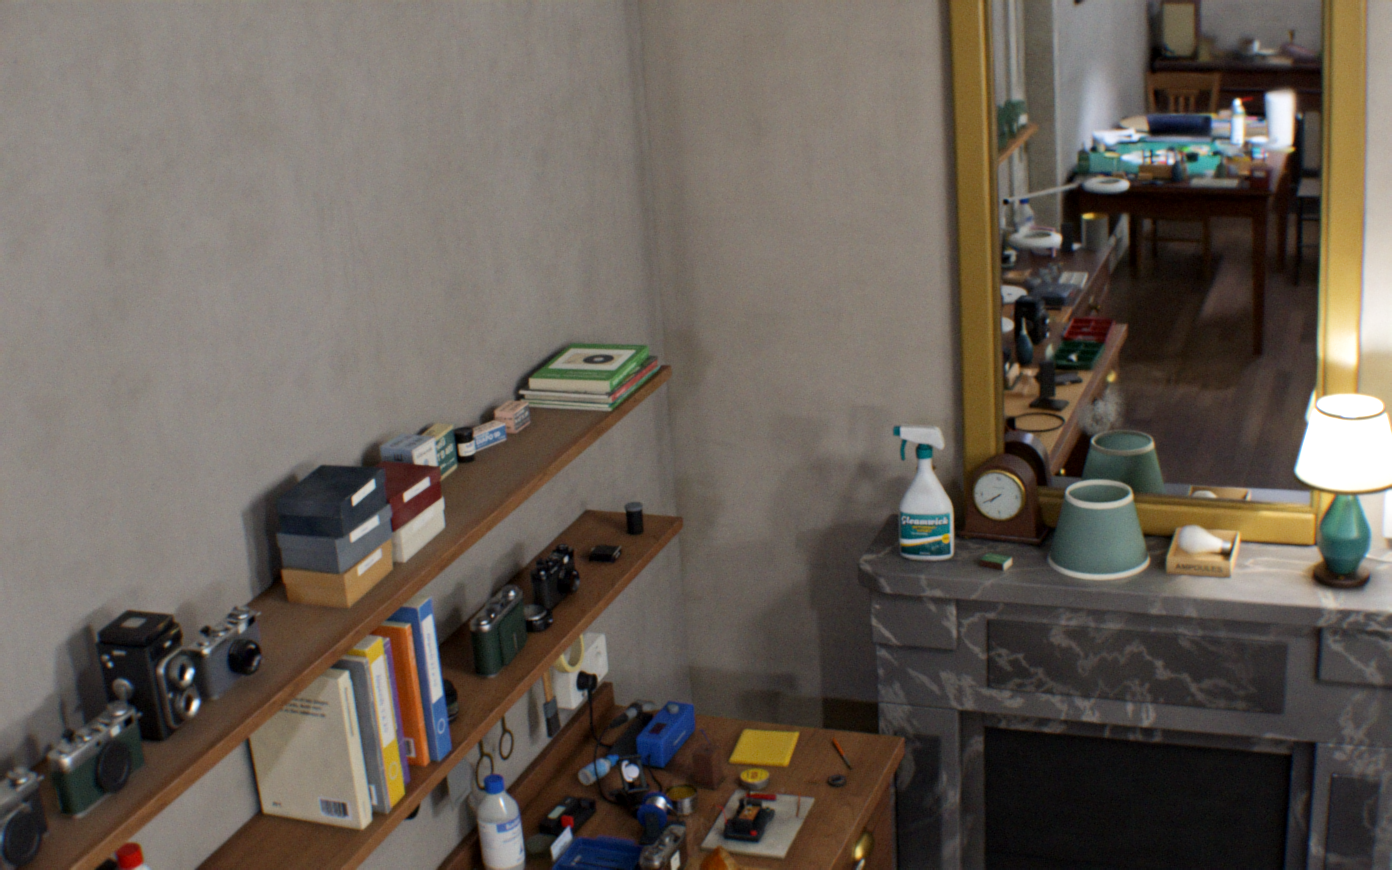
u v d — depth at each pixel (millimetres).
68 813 2100
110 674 2258
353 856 2571
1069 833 3889
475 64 3206
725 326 4011
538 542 3545
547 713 3497
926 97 3703
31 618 2219
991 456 3842
